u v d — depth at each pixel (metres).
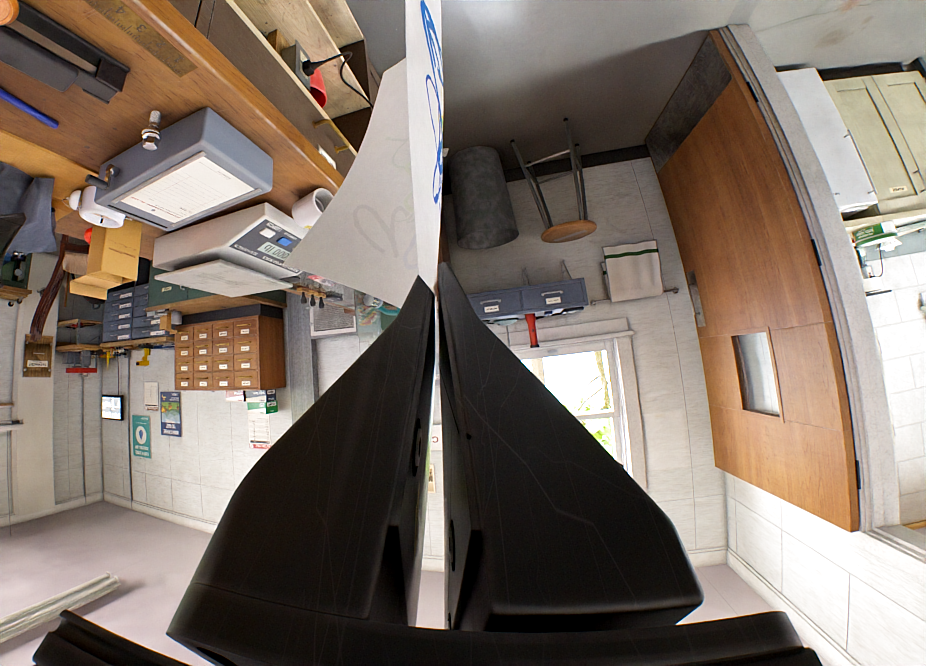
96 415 3.493
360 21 1.214
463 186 2.089
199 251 0.711
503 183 2.066
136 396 3.353
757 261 1.164
